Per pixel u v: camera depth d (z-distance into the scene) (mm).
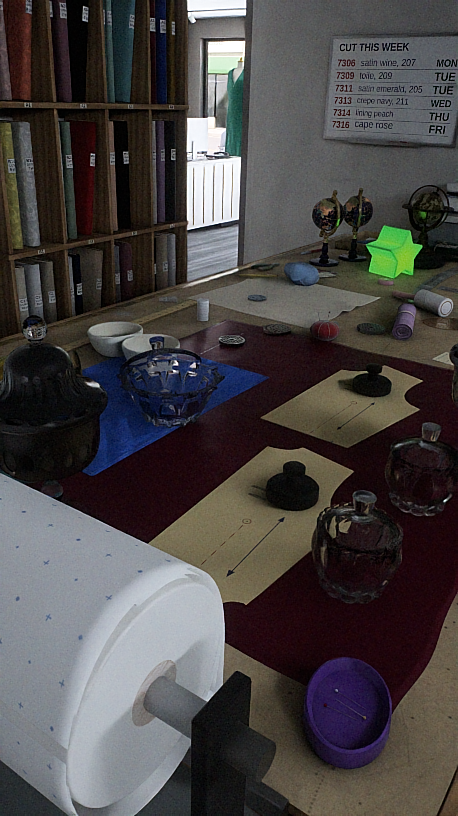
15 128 3000
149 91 3501
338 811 537
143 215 3797
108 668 356
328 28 4388
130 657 371
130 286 3861
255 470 1022
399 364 1461
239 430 1148
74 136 3382
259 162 5005
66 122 3181
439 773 570
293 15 4491
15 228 3092
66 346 1488
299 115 4702
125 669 370
